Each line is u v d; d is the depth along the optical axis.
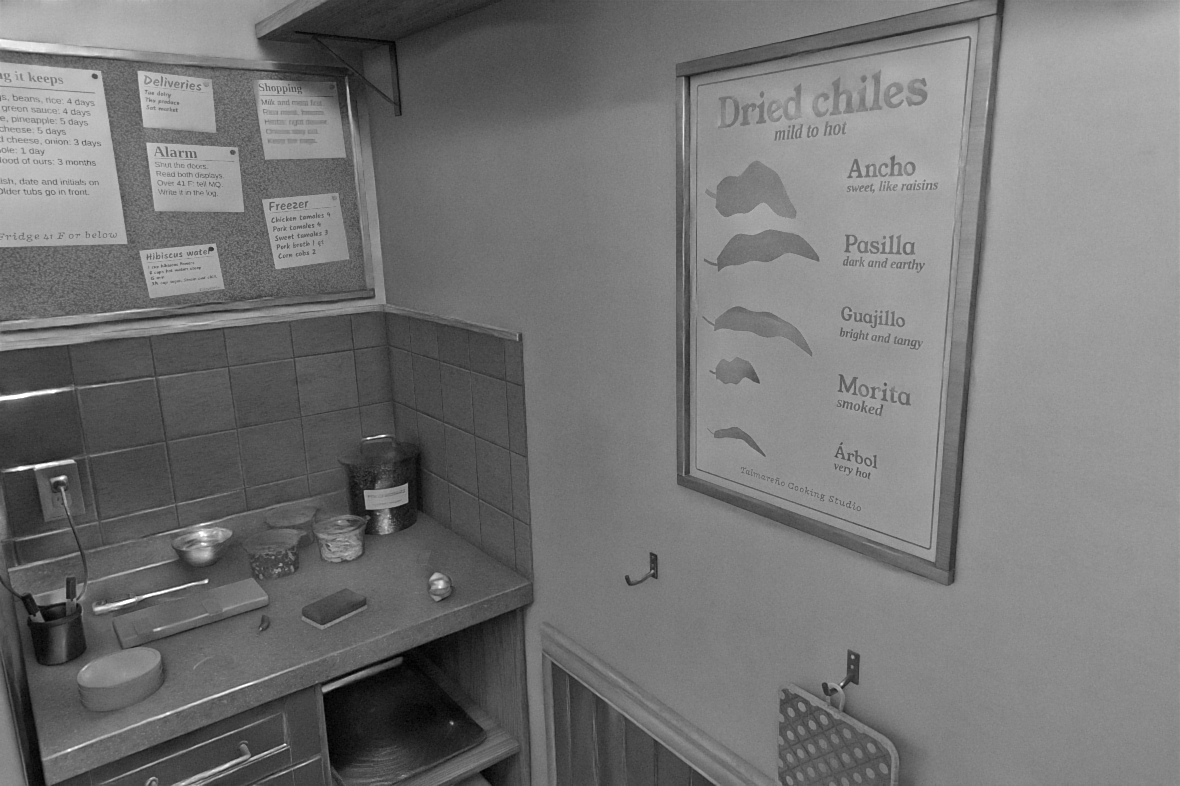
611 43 1.285
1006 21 0.821
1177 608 0.787
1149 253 0.756
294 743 1.520
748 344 1.156
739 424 1.195
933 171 0.901
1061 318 0.824
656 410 1.343
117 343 1.792
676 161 1.193
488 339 1.732
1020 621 0.910
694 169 1.184
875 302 0.984
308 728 1.532
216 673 1.458
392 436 2.062
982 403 0.902
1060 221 0.810
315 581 1.793
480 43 1.582
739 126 1.106
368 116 2.040
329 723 1.992
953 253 0.898
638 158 1.278
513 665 1.859
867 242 0.979
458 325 1.816
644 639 1.474
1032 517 0.880
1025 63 0.813
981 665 0.956
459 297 1.820
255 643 1.551
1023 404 0.867
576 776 1.730
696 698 1.384
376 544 1.973
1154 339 0.764
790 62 1.025
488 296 1.718
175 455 1.899
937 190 0.901
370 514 2.010
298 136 1.937
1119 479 0.807
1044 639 0.892
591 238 1.406
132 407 1.830
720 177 1.147
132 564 1.875
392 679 2.162
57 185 1.679
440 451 2.012
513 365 1.667
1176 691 0.801
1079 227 0.798
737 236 1.140
